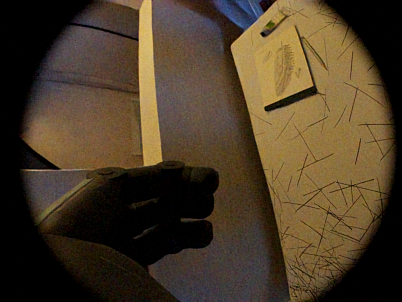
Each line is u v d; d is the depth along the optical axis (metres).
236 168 0.530
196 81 0.549
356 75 0.310
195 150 0.457
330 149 0.359
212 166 0.474
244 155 0.574
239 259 0.428
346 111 0.331
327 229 0.354
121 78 1.211
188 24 0.634
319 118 0.379
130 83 1.287
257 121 0.523
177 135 0.438
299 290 0.385
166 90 0.463
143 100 0.530
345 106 0.333
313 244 0.376
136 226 0.072
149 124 0.472
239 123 0.615
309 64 0.395
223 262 0.397
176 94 0.480
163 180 0.070
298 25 0.410
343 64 0.330
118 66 1.092
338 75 0.341
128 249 0.072
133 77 1.229
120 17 0.789
